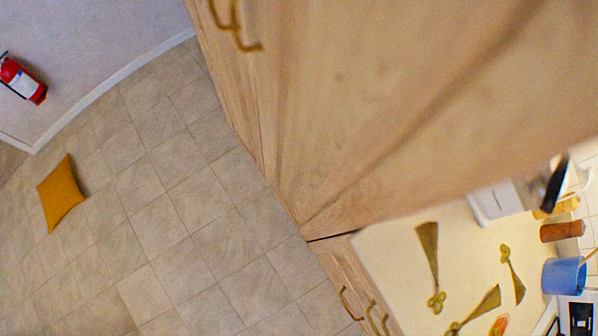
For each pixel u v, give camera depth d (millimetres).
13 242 1499
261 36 338
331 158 402
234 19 282
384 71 179
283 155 681
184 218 1412
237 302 1307
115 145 1542
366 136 273
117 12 1134
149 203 1445
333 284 1172
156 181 1467
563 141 57
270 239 1354
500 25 65
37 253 1458
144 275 1370
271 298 1297
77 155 1563
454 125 141
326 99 302
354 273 694
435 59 126
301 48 272
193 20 607
